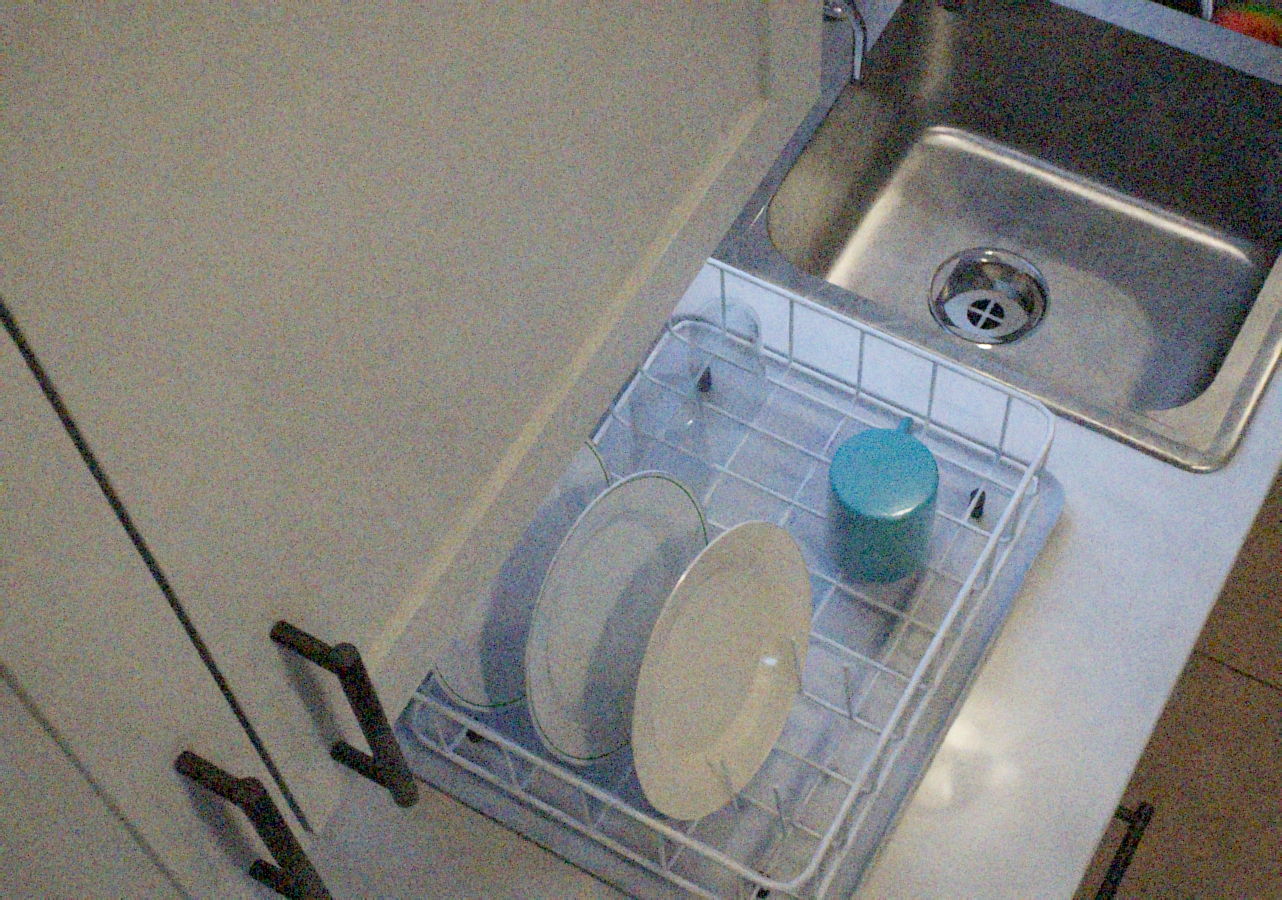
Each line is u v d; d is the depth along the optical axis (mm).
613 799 1301
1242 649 2448
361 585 868
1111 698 1455
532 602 1426
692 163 1018
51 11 513
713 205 1051
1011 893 1385
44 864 719
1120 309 1868
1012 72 1896
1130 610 1490
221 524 713
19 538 602
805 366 1605
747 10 995
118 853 768
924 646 1482
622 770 1447
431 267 797
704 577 1296
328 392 762
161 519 673
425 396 844
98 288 584
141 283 603
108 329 597
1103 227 1917
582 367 980
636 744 1268
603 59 862
